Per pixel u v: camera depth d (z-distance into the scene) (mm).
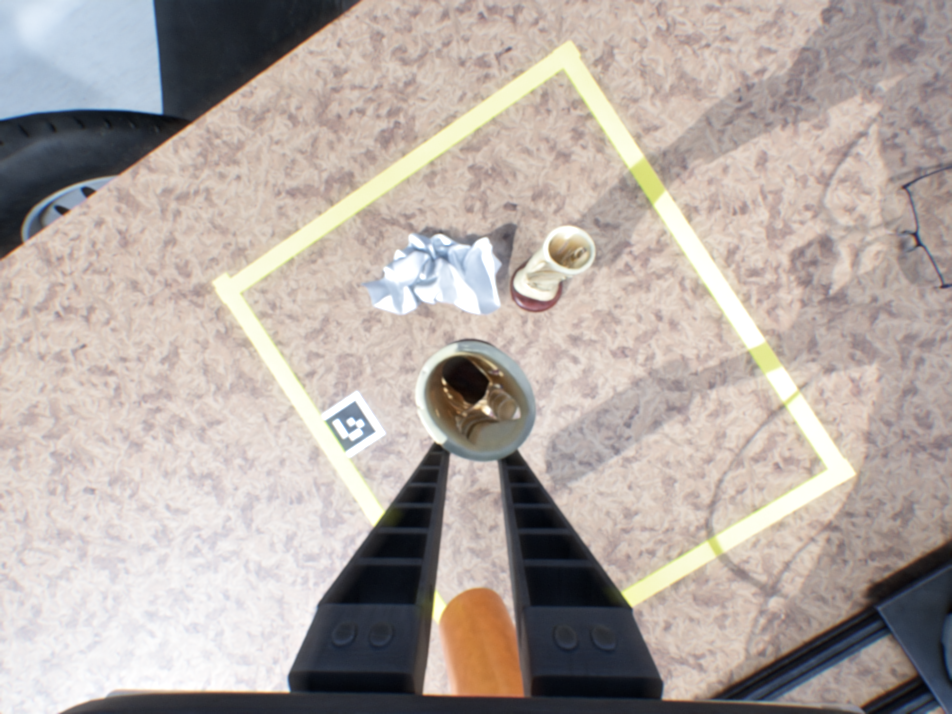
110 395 486
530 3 453
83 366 486
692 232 452
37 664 500
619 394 461
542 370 464
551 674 58
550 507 99
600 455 464
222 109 471
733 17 445
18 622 499
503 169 459
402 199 465
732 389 456
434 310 467
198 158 473
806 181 446
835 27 441
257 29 654
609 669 59
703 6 446
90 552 493
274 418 479
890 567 454
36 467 492
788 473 456
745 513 459
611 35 450
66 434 490
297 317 474
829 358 451
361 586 83
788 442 455
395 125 463
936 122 439
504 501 110
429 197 464
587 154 455
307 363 475
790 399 453
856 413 451
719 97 448
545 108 456
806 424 453
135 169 477
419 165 463
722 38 446
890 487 452
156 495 487
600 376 461
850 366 450
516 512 100
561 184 457
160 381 483
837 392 451
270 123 469
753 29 444
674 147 451
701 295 454
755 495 458
